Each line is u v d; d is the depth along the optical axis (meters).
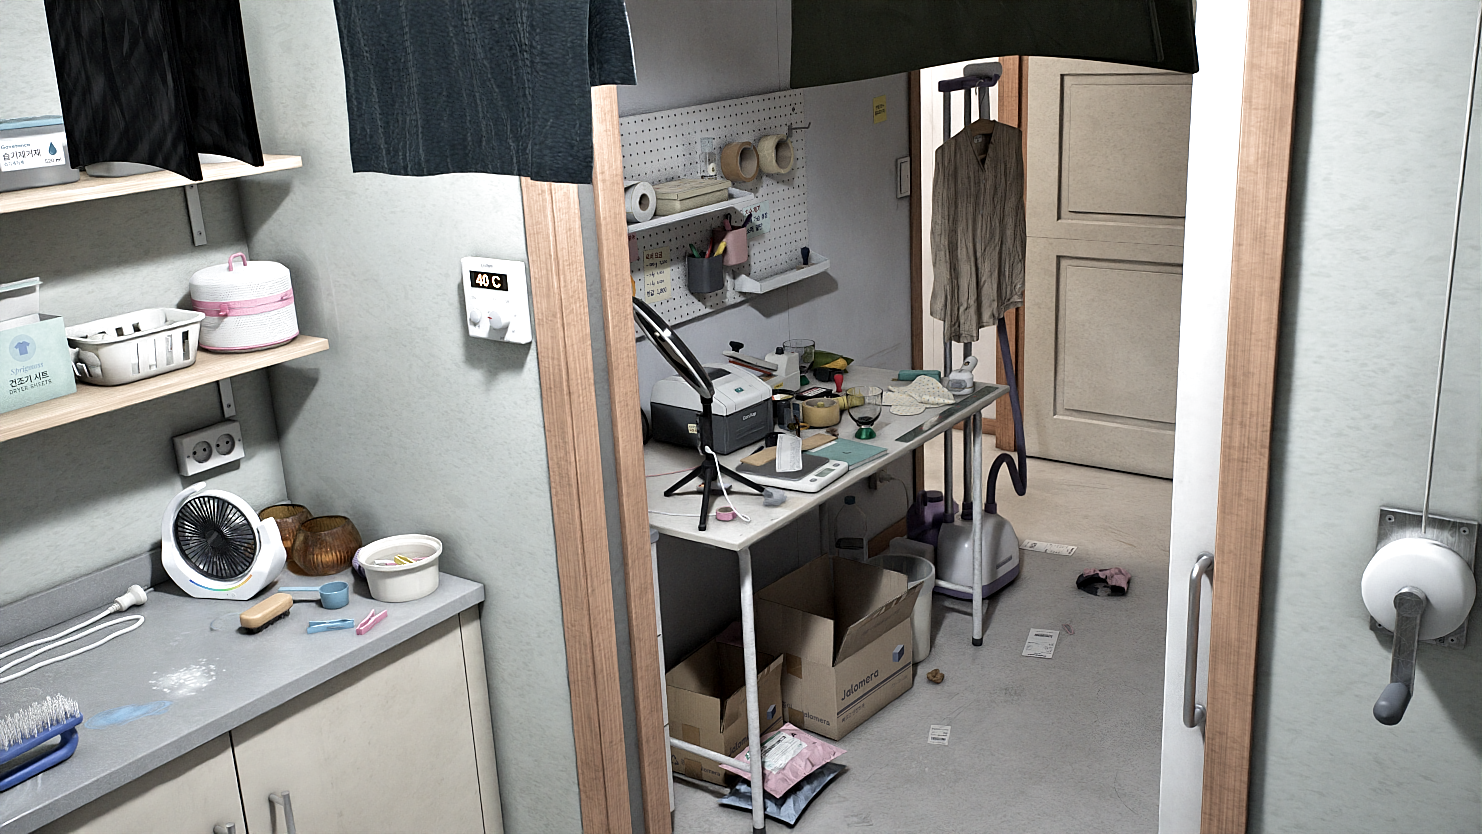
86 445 2.302
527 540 2.264
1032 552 4.505
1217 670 1.598
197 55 1.067
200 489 2.323
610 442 2.215
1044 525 4.717
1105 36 0.722
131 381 2.165
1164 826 1.774
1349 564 1.487
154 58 1.005
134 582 2.391
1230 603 1.566
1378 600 1.434
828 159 3.997
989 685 3.685
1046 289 5.138
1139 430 5.075
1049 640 3.911
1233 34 1.464
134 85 1.028
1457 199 1.312
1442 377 1.383
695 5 3.417
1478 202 1.323
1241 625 1.566
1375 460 1.442
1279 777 1.601
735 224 3.641
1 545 2.212
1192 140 1.519
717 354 3.690
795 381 3.756
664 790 2.450
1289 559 1.524
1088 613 4.064
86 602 2.325
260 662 2.118
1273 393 1.475
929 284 5.650
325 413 2.493
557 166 1.136
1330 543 1.493
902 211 4.385
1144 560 4.402
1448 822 1.502
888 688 3.601
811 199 3.954
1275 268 1.437
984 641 3.927
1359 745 1.536
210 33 1.051
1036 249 5.118
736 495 3.038
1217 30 1.473
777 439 3.388
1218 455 1.598
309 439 2.543
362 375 2.400
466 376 2.242
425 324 2.266
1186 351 1.586
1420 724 1.490
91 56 1.042
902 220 4.393
